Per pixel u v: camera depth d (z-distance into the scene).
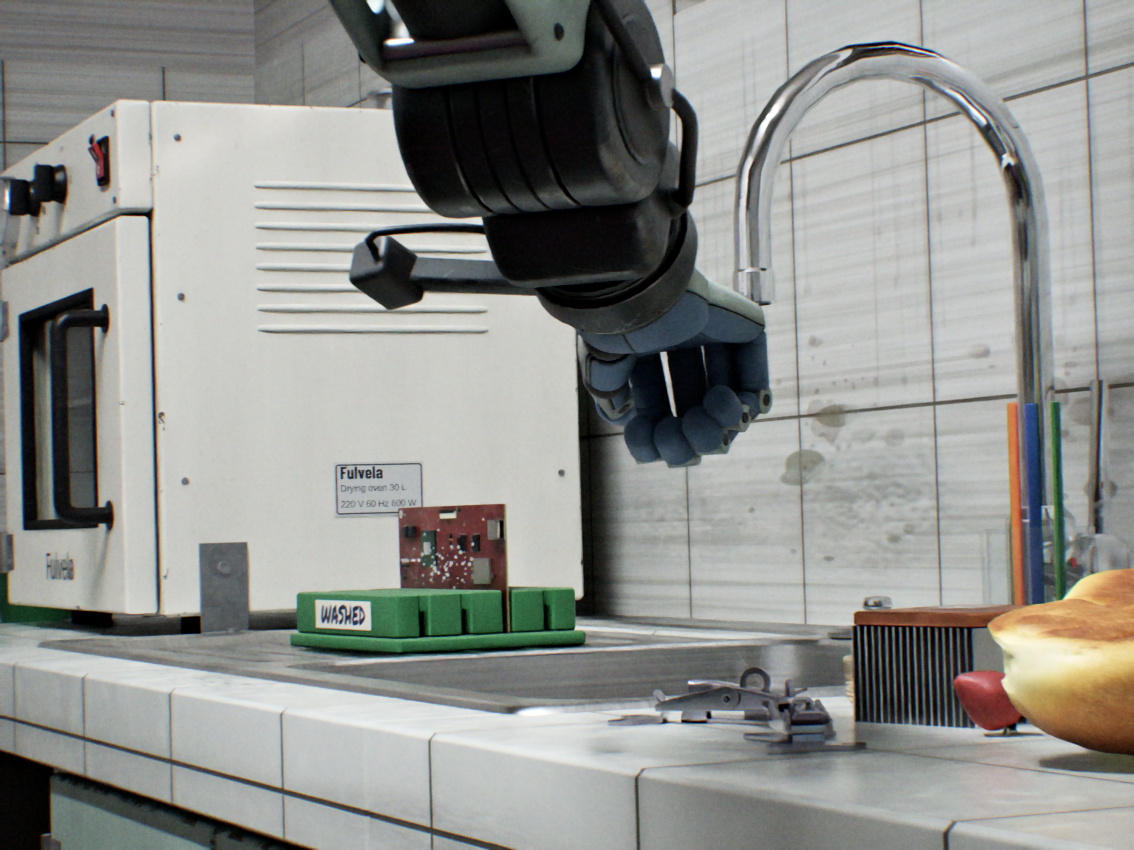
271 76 3.317
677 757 0.959
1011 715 1.002
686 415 1.064
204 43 3.362
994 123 1.604
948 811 0.764
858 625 1.098
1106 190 1.714
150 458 2.177
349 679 1.462
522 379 2.311
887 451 1.967
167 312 2.186
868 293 1.990
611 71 0.906
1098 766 0.882
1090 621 0.887
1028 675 0.866
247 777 1.337
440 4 0.869
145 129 2.186
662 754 0.973
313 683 1.449
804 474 2.083
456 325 2.288
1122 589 0.935
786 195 2.105
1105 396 1.554
